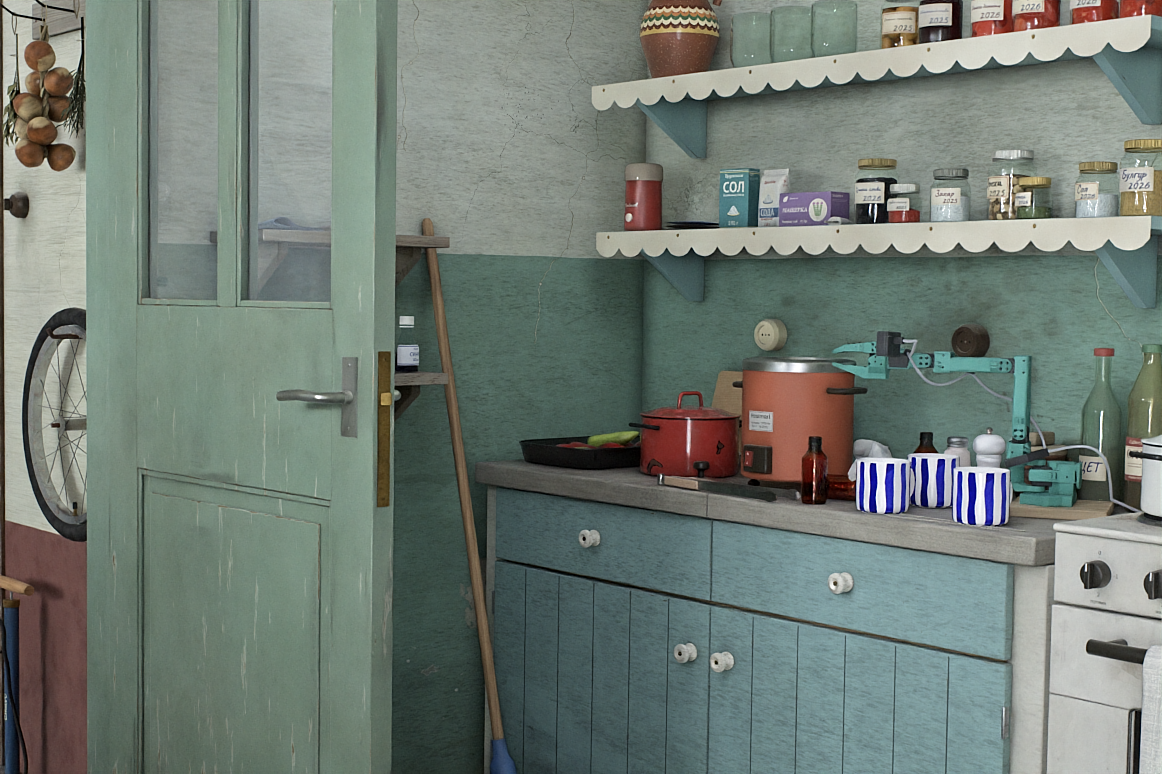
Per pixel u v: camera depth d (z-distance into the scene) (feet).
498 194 12.075
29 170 12.884
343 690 8.422
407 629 11.757
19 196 12.878
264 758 9.000
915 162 11.050
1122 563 7.807
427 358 11.746
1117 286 9.962
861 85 11.372
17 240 13.089
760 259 12.111
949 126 10.839
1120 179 9.369
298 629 8.726
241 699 9.153
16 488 13.231
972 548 8.712
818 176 11.679
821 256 11.678
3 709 13.492
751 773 10.006
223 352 9.163
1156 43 9.445
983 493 8.800
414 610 11.788
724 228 11.421
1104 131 9.999
